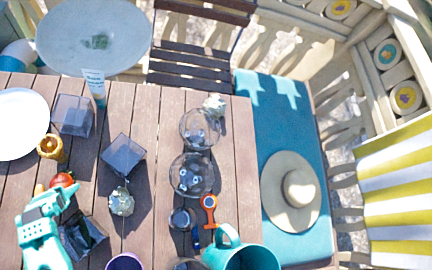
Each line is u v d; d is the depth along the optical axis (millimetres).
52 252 285
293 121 1269
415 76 848
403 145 867
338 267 1081
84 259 463
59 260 280
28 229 293
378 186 965
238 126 704
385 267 857
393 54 967
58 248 294
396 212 852
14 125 510
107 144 573
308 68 1528
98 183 533
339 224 1231
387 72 996
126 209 500
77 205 500
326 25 1122
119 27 872
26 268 267
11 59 843
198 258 536
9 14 887
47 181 497
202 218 575
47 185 494
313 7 1031
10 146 490
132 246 504
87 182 526
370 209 991
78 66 753
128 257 490
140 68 1482
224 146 667
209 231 568
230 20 972
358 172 1082
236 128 700
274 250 974
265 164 1102
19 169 485
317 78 1509
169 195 573
